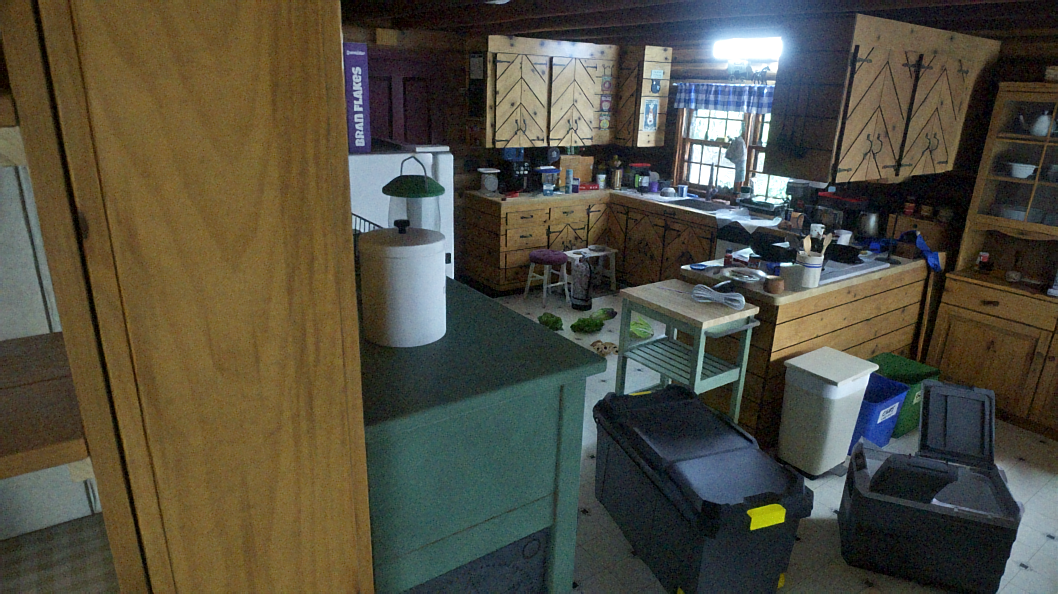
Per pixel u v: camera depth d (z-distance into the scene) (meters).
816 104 3.174
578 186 6.042
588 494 3.094
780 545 2.406
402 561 0.823
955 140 3.954
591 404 3.975
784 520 2.270
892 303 3.958
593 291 6.161
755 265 3.622
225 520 0.516
